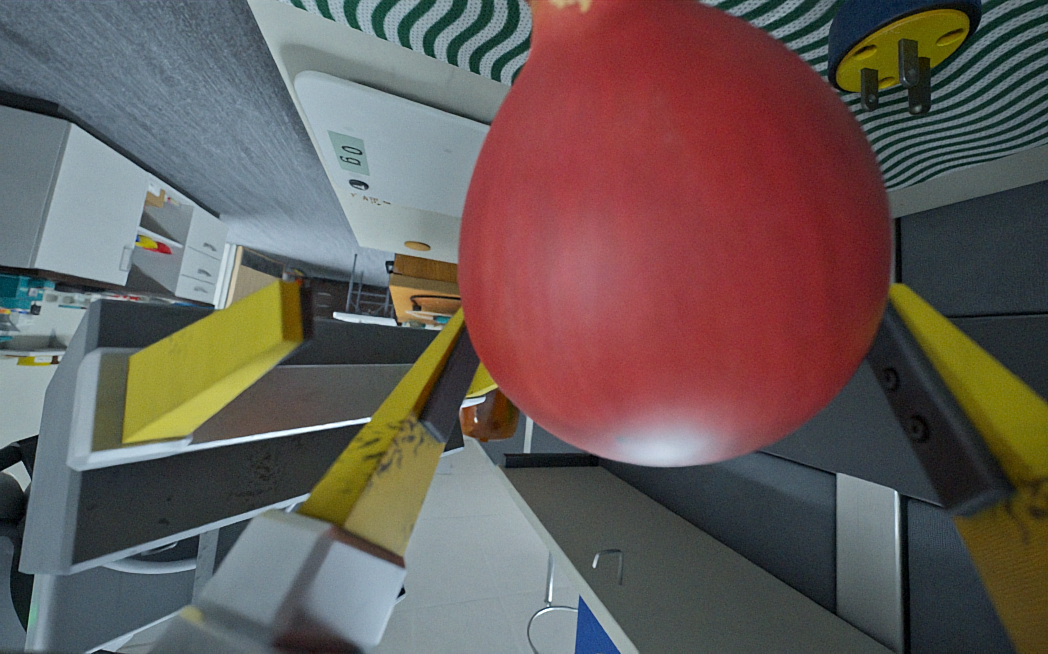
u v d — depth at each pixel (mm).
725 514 468
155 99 1470
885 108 203
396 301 936
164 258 2404
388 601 53
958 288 296
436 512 3651
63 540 66
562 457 707
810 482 380
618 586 347
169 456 81
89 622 132
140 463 77
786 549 393
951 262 302
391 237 560
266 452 96
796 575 381
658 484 589
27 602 157
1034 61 167
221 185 2316
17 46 1245
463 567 2782
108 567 139
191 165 2062
